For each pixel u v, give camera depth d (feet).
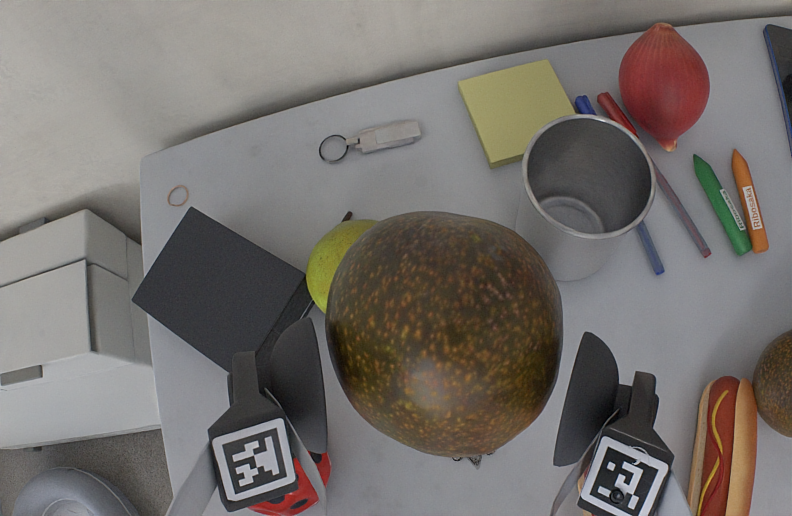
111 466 3.674
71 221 1.618
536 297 0.479
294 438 0.435
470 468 1.143
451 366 0.461
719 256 1.200
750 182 1.197
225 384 1.264
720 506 0.938
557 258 1.079
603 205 1.232
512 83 1.364
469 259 0.472
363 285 0.492
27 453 3.780
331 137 1.408
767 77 1.320
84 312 1.501
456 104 1.402
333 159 1.399
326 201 1.367
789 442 1.044
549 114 1.325
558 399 1.161
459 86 1.380
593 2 1.343
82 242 1.588
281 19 1.208
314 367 0.471
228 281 1.184
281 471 0.424
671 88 1.117
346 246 1.083
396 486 1.151
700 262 1.203
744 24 1.381
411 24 1.324
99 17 1.030
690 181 1.263
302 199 1.377
